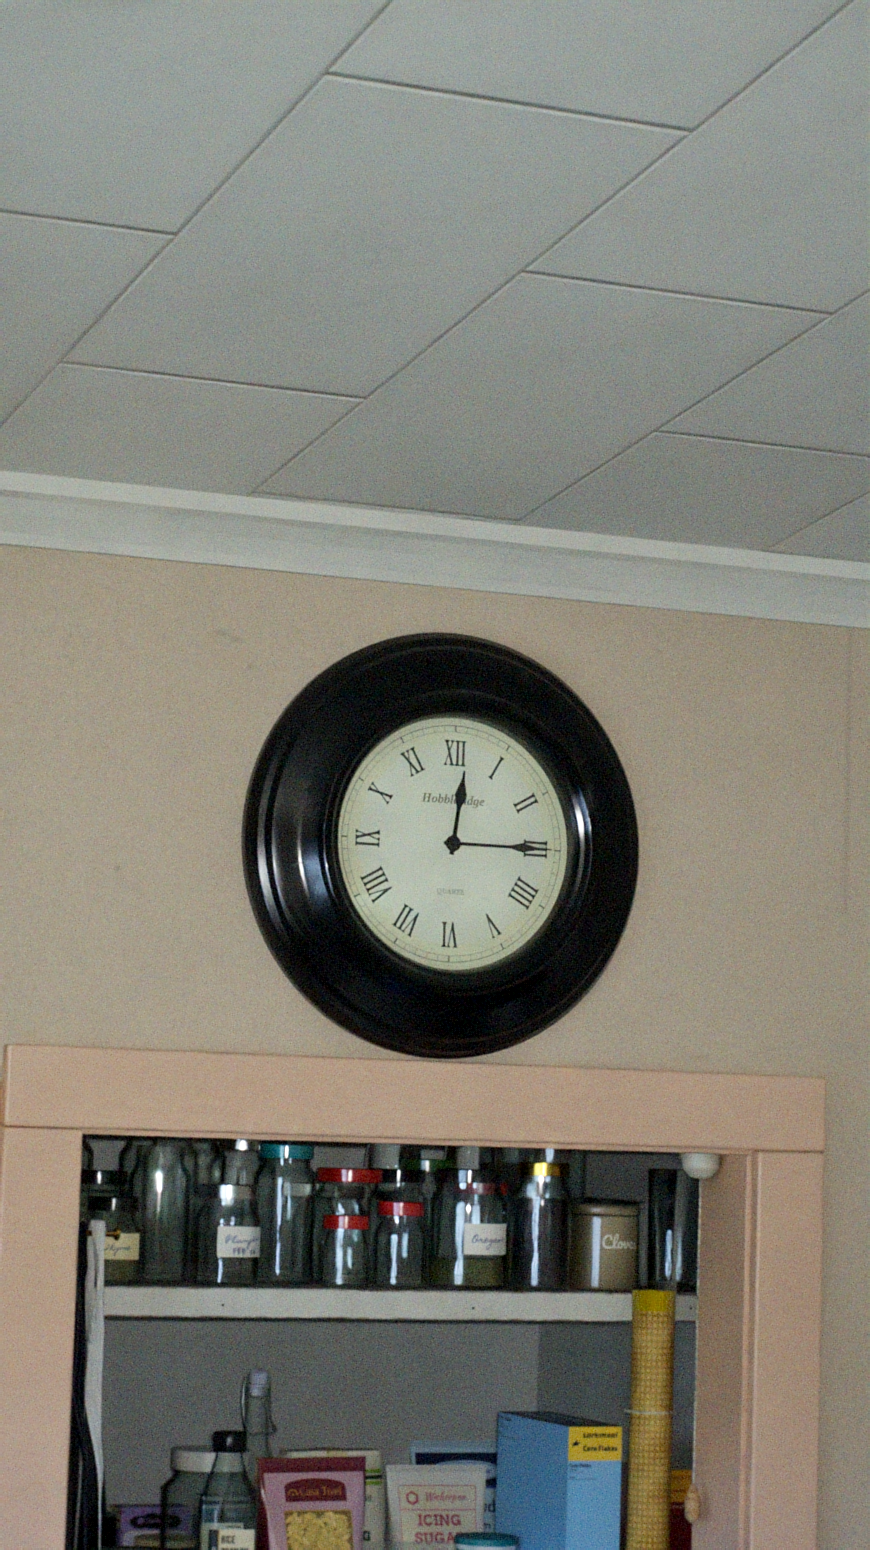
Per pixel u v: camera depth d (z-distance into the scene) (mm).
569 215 2719
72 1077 3381
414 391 3145
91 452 3315
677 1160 4101
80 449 3305
